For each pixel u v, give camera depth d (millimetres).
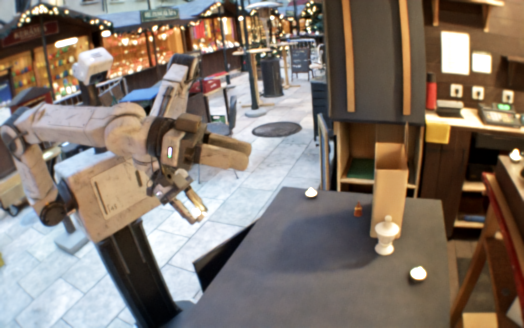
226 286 752
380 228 771
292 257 831
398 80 1654
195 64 934
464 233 2008
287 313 653
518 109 1719
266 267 805
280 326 620
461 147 1662
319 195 1112
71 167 804
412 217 912
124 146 492
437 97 1993
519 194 561
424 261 727
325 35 1684
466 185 1798
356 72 1741
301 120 4955
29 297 1751
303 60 7987
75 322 1592
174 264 2152
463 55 1773
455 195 1800
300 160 3571
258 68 8651
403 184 759
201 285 1014
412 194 2066
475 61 1748
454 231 2058
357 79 1753
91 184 816
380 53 1644
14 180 3259
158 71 7535
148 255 1248
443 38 1789
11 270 2027
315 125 3967
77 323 1586
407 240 818
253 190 3054
